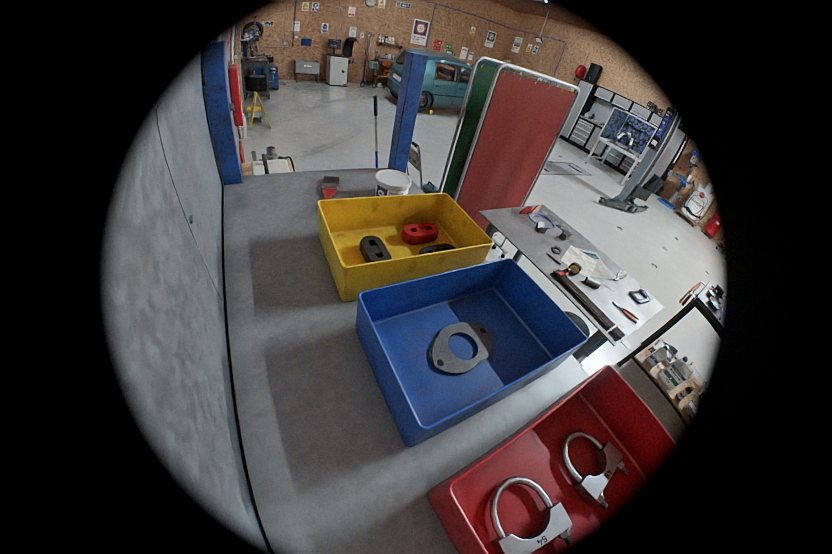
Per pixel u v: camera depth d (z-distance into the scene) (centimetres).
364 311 30.8
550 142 223.7
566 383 37.5
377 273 38.4
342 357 34.1
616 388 31.4
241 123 130.6
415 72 57.2
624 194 516.5
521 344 40.7
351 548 20.8
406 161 73.3
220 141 49.5
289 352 33.2
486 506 25.0
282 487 23.2
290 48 723.3
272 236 47.3
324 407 29.5
